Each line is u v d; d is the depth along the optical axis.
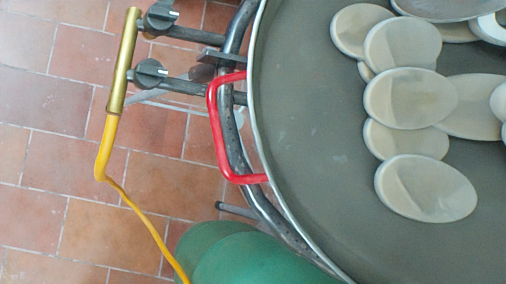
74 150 1.052
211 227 0.901
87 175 1.045
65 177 1.042
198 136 1.072
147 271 1.021
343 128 0.336
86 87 1.076
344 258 0.303
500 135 0.327
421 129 0.329
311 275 0.637
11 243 1.015
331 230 0.324
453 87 0.321
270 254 0.675
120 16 1.107
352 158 0.333
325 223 0.325
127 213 1.038
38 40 1.087
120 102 0.369
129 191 1.045
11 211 1.025
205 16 1.118
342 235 0.324
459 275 0.325
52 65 1.080
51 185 1.038
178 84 0.373
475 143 0.338
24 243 1.016
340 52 0.344
